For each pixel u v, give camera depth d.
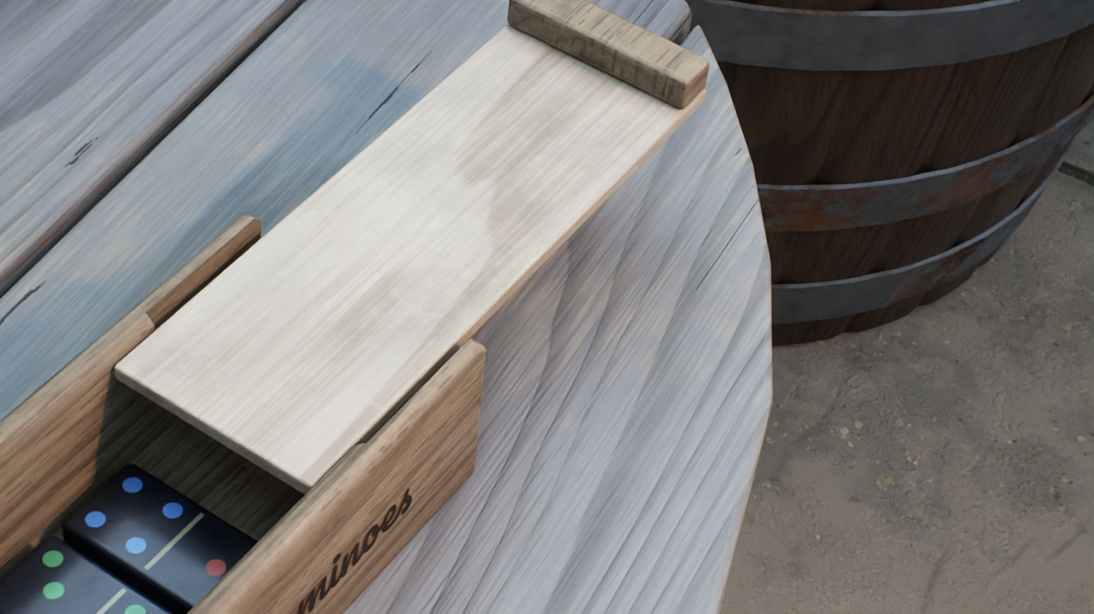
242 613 0.464
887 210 1.227
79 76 0.649
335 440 0.497
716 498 0.554
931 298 1.374
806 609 1.207
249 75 0.657
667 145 0.648
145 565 0.504
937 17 1.091
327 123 0.645
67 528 0.511
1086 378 1.348
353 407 0.504
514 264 0.541
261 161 0.631
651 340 0.591
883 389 1.329
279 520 0.478
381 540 0.517
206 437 0.547
